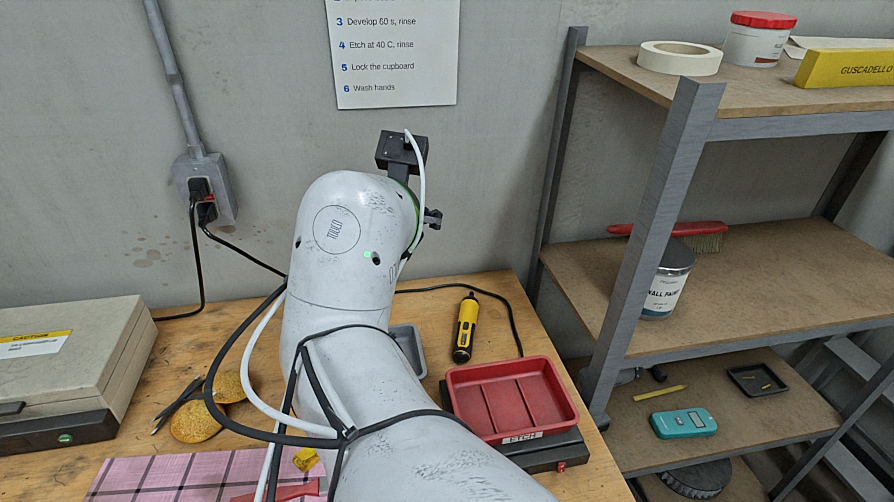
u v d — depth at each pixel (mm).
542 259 982
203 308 873
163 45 637
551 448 657
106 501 603
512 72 782
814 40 819
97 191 753
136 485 621
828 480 1596
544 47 769
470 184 894
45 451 660
